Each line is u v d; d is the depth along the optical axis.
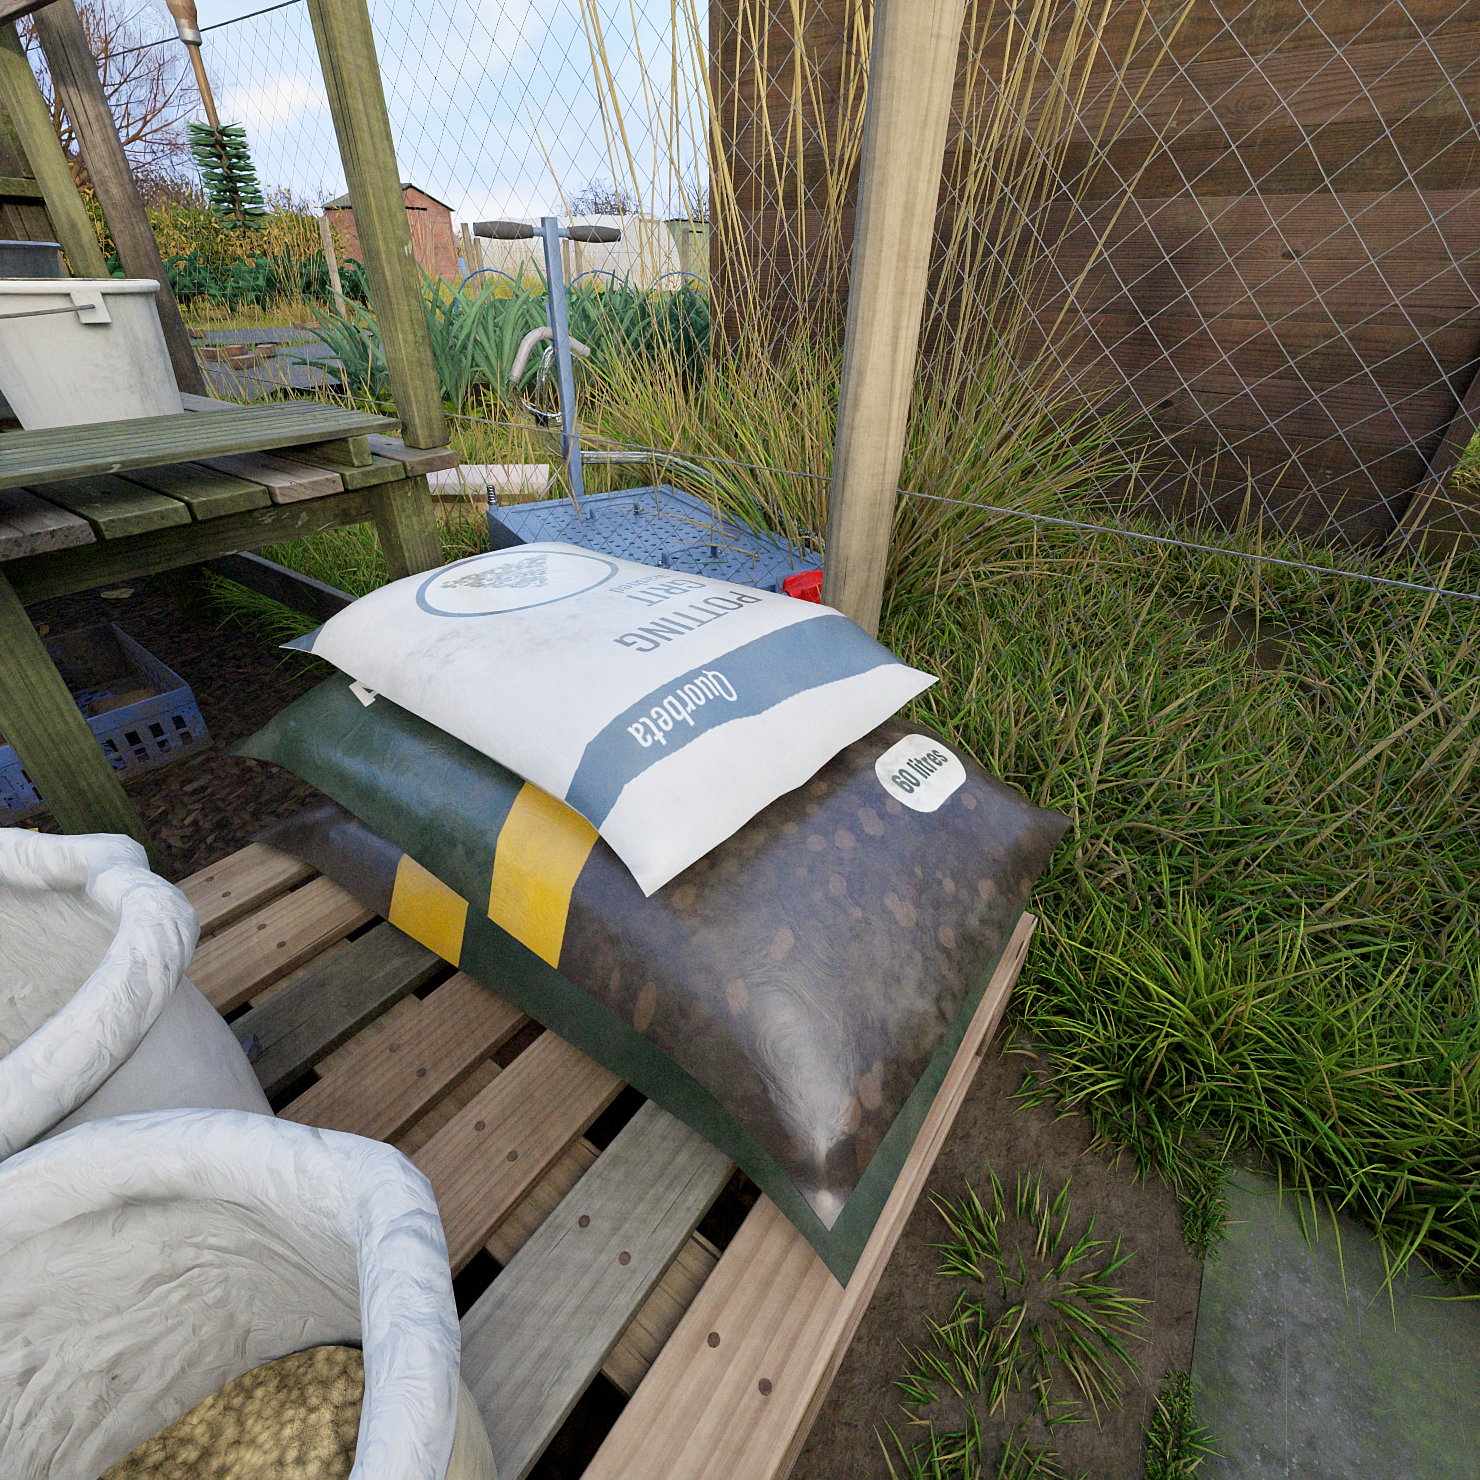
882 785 0.574
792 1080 0.424
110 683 1.431
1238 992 0.773
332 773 0.675
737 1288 0.492
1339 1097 0.697
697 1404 0.441
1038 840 0.636
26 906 0.436
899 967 0.489
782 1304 0.485
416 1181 0.266
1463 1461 0.516
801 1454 0.515
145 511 0.729
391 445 1.007
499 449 3.323
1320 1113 0.695
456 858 0.567
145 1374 0.337
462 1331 0.470
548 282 1.732
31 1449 0.313
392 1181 0.261
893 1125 0.543
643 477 2.403
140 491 0.788
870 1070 0.443
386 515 0.994
